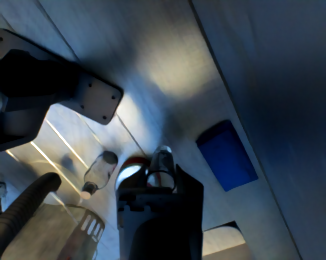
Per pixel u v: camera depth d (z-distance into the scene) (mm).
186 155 327
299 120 120
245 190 347
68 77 253
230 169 302
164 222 163
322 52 75
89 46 262
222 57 221
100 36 255
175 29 243
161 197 172
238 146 288
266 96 152
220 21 168
